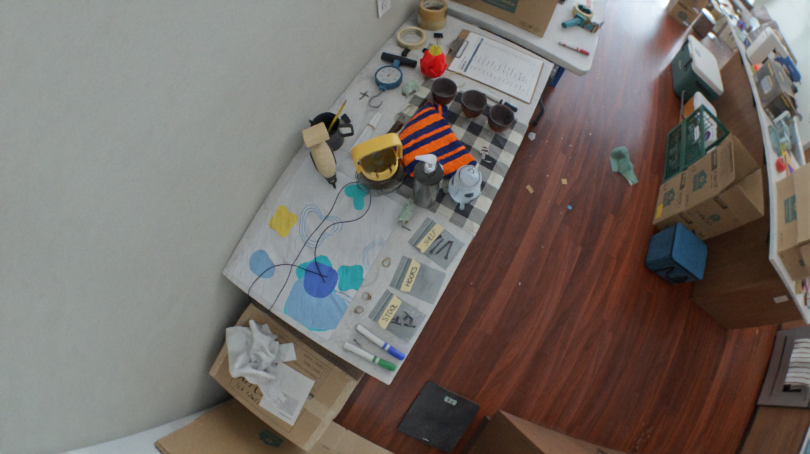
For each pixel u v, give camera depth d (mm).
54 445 214
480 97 930
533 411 1451
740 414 1280
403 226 880
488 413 1455
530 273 1634
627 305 1584
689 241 1387
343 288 842
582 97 1921
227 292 925
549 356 1525
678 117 1935
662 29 2250
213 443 798
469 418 1428
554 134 1839
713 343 1490
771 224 785
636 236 1686
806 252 523
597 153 1815
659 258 1494
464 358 1529
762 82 910
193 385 901
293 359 920
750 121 1277
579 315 1577
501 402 1469
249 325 945
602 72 1995
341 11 727
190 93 464
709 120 1609
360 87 996
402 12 1019
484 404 1468
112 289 447
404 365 1520
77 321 352
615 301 1592
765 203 1037
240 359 864
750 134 1276
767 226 983
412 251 868
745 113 1347
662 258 1464
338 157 933
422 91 992
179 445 671
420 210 896
